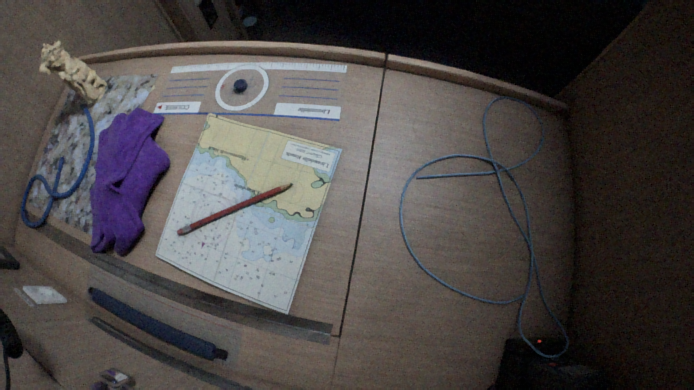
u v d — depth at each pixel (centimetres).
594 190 30.8
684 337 10.6
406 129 37.8
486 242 33.7
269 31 148.4
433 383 29.1
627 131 24.3
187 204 34.4
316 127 37.9
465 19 153.1
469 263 33.1
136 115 35.9
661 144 18.3
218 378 25.6
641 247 20.4
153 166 33.6
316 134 37.6
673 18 12.5
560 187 35.7
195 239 33.2
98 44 49.0
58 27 34.1
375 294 32.2
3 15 17.6
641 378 14.0
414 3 156.0
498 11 127.9
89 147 36.4
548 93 138.9
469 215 34.7
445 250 33.5
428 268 33.0
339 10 153.0
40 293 23.6
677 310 12.7
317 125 38.0
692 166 13.6
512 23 132.5
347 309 31.8
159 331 28.8
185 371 24.8
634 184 22.9
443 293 32.1
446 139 37.5
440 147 37.2
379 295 32.2
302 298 32.1
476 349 30.1
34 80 32.8
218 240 33.1
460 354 30.0
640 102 21.5
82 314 26.2
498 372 29.0
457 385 28.8
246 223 33.7
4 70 23.5
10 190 31.4
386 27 148.8
